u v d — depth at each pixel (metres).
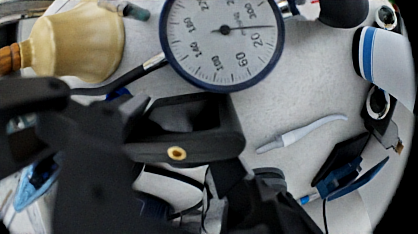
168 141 0.058
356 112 0.090
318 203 0.172
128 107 0.050
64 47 0.055
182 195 0.174
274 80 0.094
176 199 0.182
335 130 0.104
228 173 0.066
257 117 0.108
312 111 0.099
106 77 0.104
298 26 0.074
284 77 0.092
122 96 0.065
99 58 0.086
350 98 0.086
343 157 0.106
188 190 0.165
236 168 0.063
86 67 0.082
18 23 0.202
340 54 0.073
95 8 0.072
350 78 0.078
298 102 0.098
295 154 0.122
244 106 0.106
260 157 0.127
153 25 0.088
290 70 0.089
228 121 0.061
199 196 0.170
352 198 0.107
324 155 0.121
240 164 0.062
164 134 0.061
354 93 0.083
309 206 0.180
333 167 0.115
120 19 0.085
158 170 0.144
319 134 0.109
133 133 0.067
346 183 0.090
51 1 0.363
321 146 0.115
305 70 0.087
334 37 0.069
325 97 0.092
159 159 0.063
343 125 0.100
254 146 0.121
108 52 0.088
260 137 0.116
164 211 0.169
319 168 0.132
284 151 0.121
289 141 0.101
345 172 0.097
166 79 0.104
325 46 0.075
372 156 0.072
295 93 0.096
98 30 0.075
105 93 0.100
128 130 0.052
